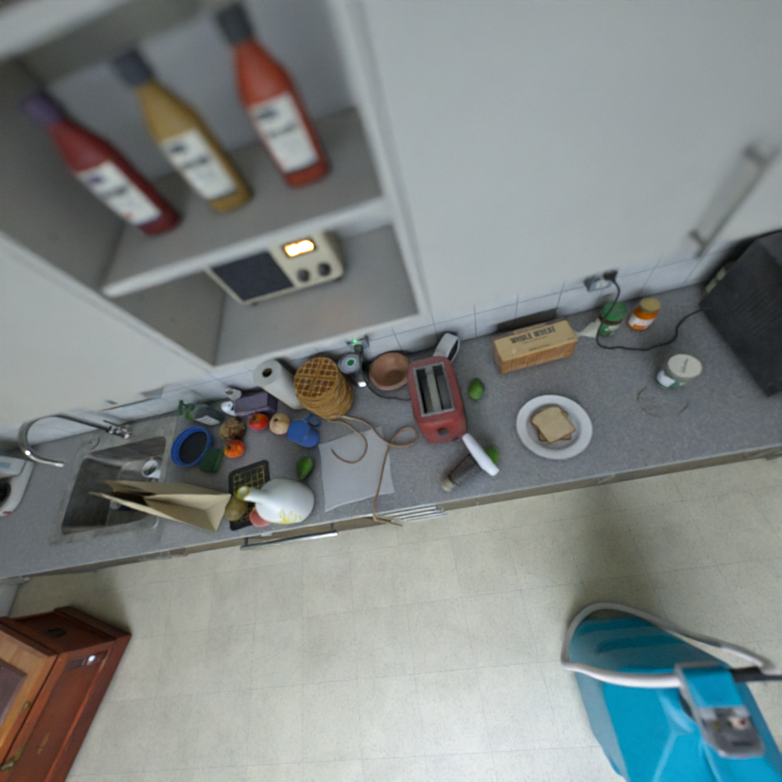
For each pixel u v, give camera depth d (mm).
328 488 1161
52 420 1419
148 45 463
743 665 1366
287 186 494
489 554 1751
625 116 368
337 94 540
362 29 281
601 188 443
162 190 586
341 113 554
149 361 645
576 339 1065
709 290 1124
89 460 1517
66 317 518
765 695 1317
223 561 2072
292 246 614
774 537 1515
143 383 711
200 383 1315
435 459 1118
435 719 1517
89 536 1303
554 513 1762
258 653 1803
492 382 1191
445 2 272
